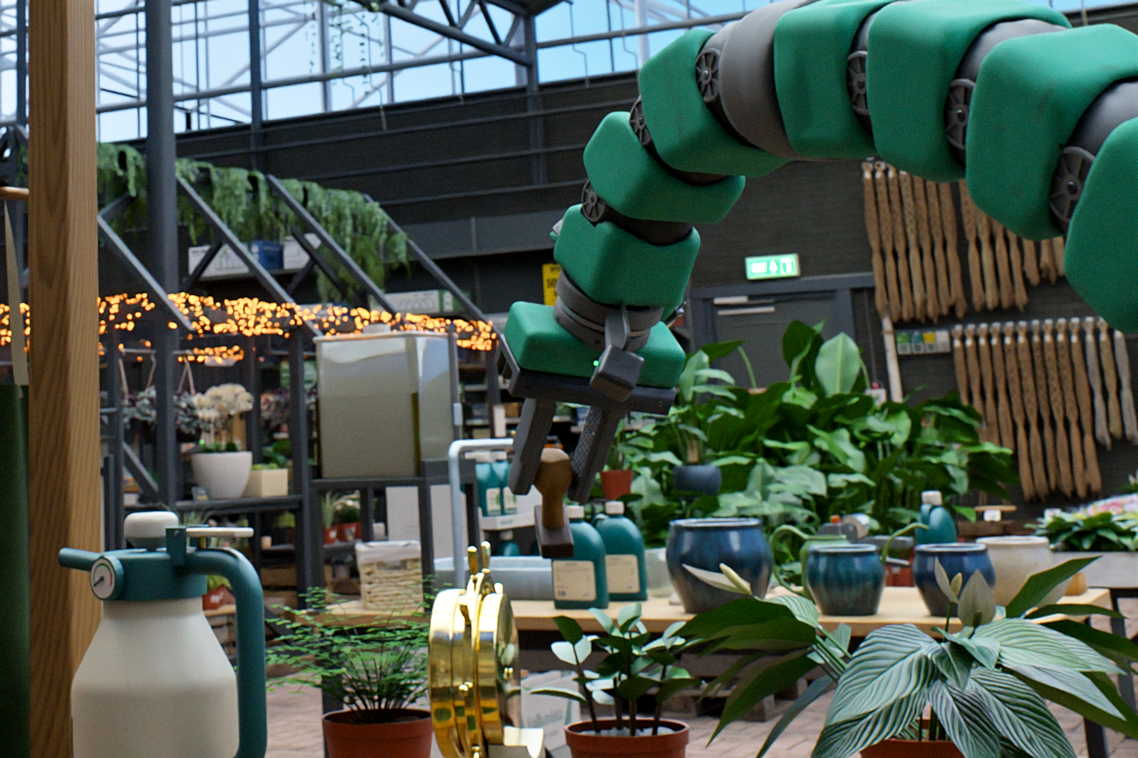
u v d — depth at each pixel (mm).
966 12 911
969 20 897
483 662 1410
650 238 1163
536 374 1197
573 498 1253
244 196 12401
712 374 9232
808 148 994
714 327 15444
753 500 8879
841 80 960
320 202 13280
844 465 9945
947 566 3777
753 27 1038
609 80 16437
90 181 1825
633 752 1536
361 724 1659
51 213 1796
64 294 1770
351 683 1698
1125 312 799
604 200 1166
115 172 11512
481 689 1404
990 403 14091
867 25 959
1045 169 834
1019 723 1333
